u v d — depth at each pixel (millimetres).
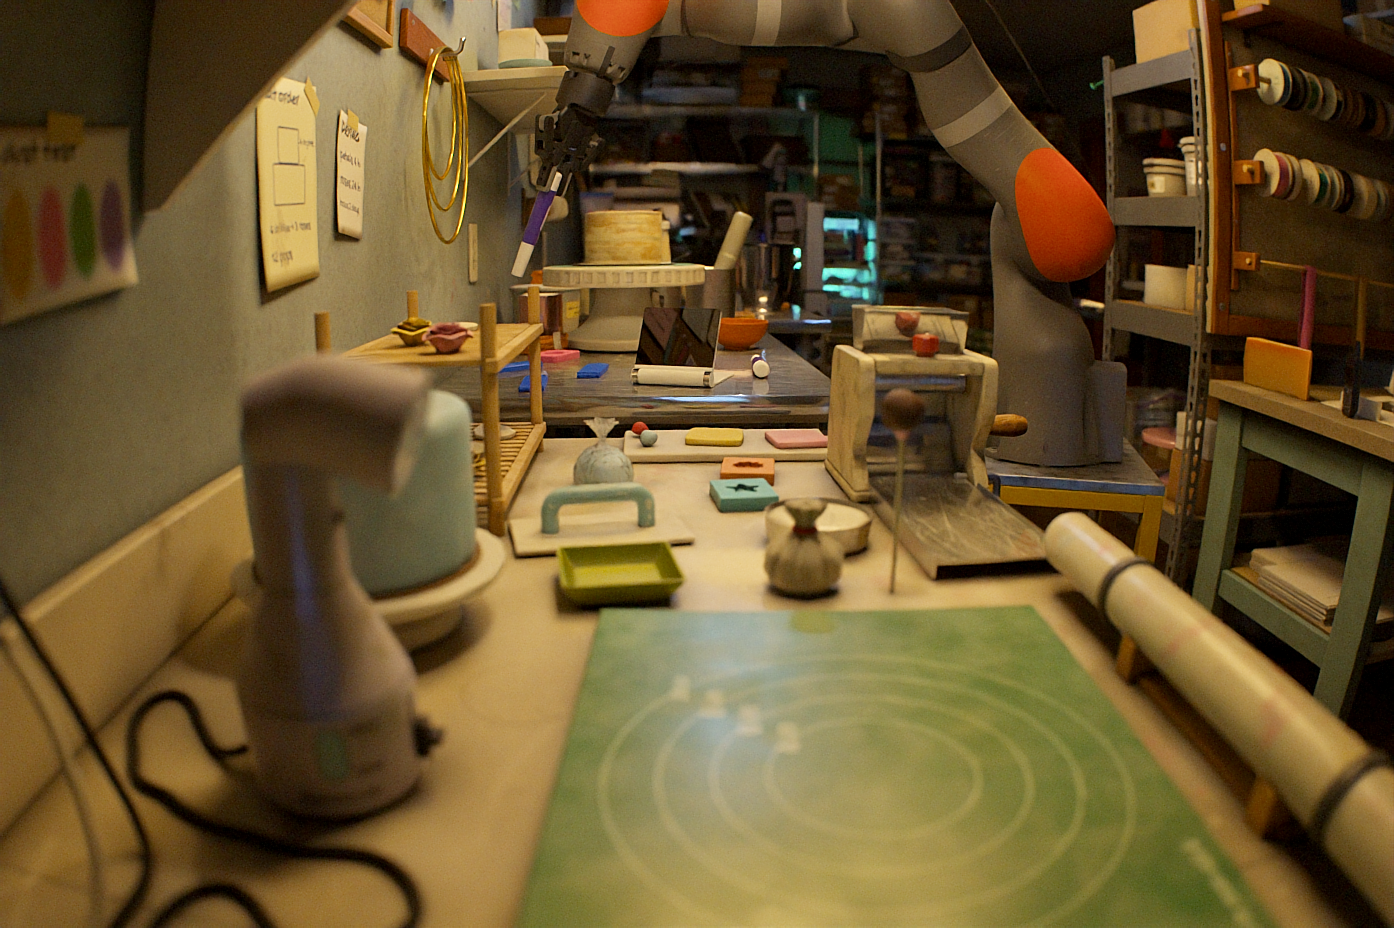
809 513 630
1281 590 1477
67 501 413
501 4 1844
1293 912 260
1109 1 3438
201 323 592
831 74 5282
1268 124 1539
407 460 361
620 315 1692
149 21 450
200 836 328
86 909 260
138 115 462
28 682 246
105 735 395
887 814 360
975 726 430
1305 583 1440
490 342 722
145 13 443
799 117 5061
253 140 658
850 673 496
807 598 632
